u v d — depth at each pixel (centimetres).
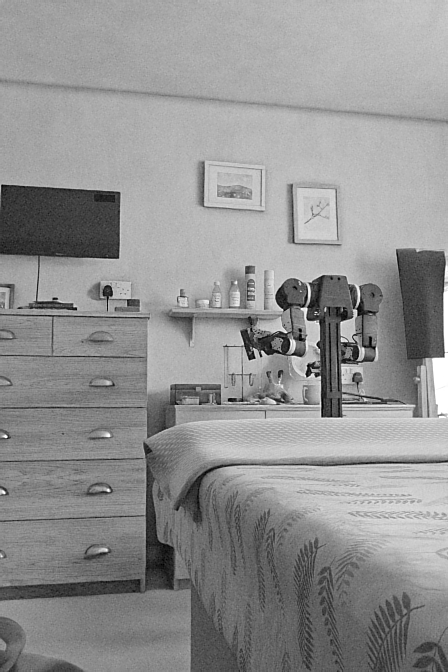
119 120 322.4
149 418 309.2
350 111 346.6
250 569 81.9
